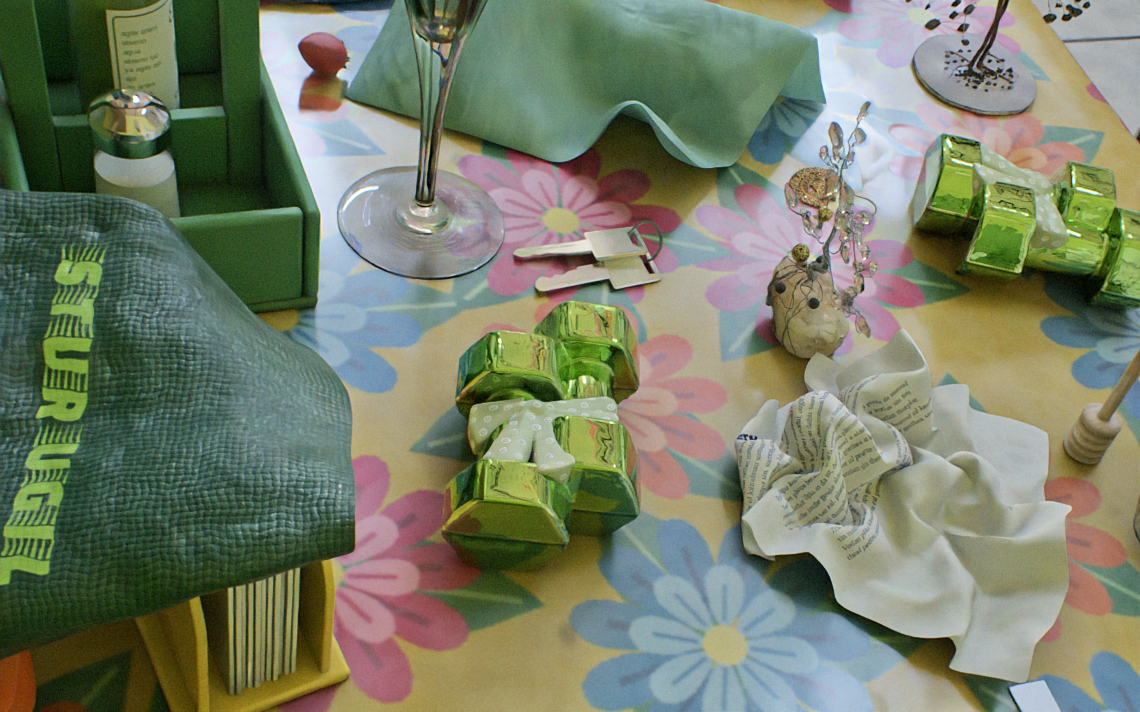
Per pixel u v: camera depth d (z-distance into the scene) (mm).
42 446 504
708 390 744
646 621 646
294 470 492
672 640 642
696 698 626
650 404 730
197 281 548
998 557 687
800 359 771
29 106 690
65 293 533
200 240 671
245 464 491
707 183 850
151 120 660
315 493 486
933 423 753
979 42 991
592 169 839
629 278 782
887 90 944
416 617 626
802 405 701
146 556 471
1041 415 778
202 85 809
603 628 640
